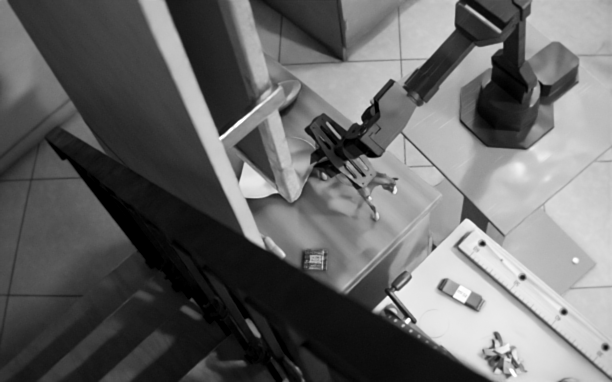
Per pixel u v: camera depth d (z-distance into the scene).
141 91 0.906
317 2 2.601
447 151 1.606
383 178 1.421
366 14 2.637
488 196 1.547
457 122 1.636
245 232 1.051
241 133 0.896
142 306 2.038
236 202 0.978
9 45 2.374
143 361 1.783
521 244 2.371
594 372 1.299
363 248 1.523
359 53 2.795
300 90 1.683
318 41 2.830
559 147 1.583
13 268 2.526
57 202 2.630
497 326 1.359
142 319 2.021
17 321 2.431
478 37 1.231
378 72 2.747
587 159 1.563
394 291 1.286
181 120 0.838
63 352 2.181
